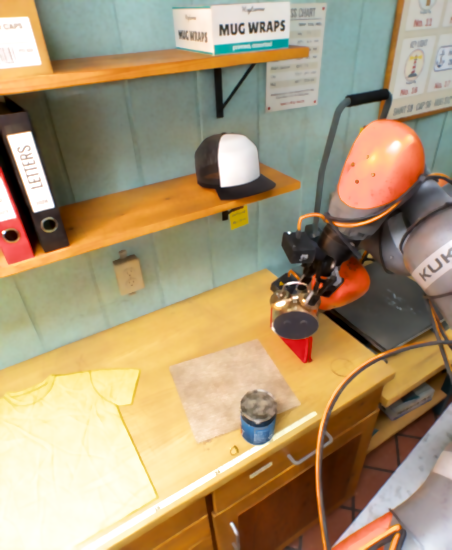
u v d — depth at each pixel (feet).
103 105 3.287
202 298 4.790
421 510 1.587
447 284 1.914
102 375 3.825
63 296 3.933
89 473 3.020
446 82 5.318
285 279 3.729
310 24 3.889
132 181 3.741
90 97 3.206
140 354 4.060
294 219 5.138
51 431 3.331
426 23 4.629
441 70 5.152
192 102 3.674
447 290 1.929
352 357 3.929
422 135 5.691
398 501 3.103
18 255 2.715
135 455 3.136
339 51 4.253
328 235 2.477
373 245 2.799
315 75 4.207
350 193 2.263
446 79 5.289
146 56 2.927
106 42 3.079
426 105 5.329
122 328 4.394
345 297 2.947
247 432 3.105
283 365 3.877
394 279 5.072
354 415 3.838
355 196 2.246
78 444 3.225
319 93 4.382
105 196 3.622
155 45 3.273
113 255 4.012
